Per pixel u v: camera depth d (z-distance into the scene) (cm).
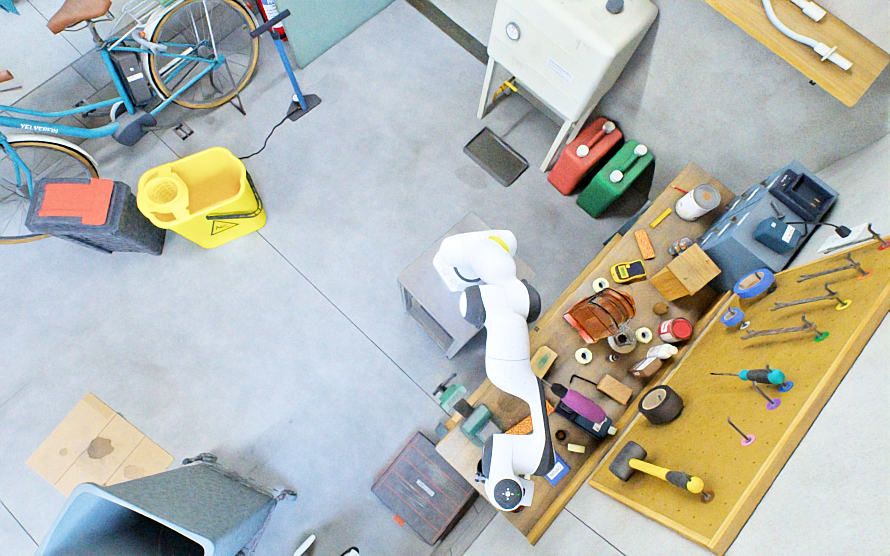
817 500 71.4
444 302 170.8
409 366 238.2
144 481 160.8
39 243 242.8
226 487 189.6
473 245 135.8
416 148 268.9
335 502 220.6
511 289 111.3
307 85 275.0
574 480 145.9
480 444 148.2
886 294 91.0
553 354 150.8
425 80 280.5
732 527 78.8
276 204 255.6
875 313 89.9
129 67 204.7
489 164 264.9
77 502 138.8
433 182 264.3
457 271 159.6
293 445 225.7
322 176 261.3
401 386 235.5
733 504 81.8
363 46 283.9
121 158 257.0
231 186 245.2
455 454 148.4
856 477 69.0
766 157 196.2
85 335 232.8
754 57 169.8
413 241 254.9
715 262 155.1
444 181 264.8
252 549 213.8
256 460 223.1
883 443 69.6
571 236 261.0
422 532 211.9
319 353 237.2
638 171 234.5
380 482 216.1
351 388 233.9
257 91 272.1
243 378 232.1
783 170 149.8
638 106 224.4
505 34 204.2
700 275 150.9
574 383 156.1
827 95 161.9
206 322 237.8
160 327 235.8
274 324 239.5
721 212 175.0
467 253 135.8
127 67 204.0
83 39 221.6
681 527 87.9
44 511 212.7
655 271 167.6
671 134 222.8
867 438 72.6
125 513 167.5
